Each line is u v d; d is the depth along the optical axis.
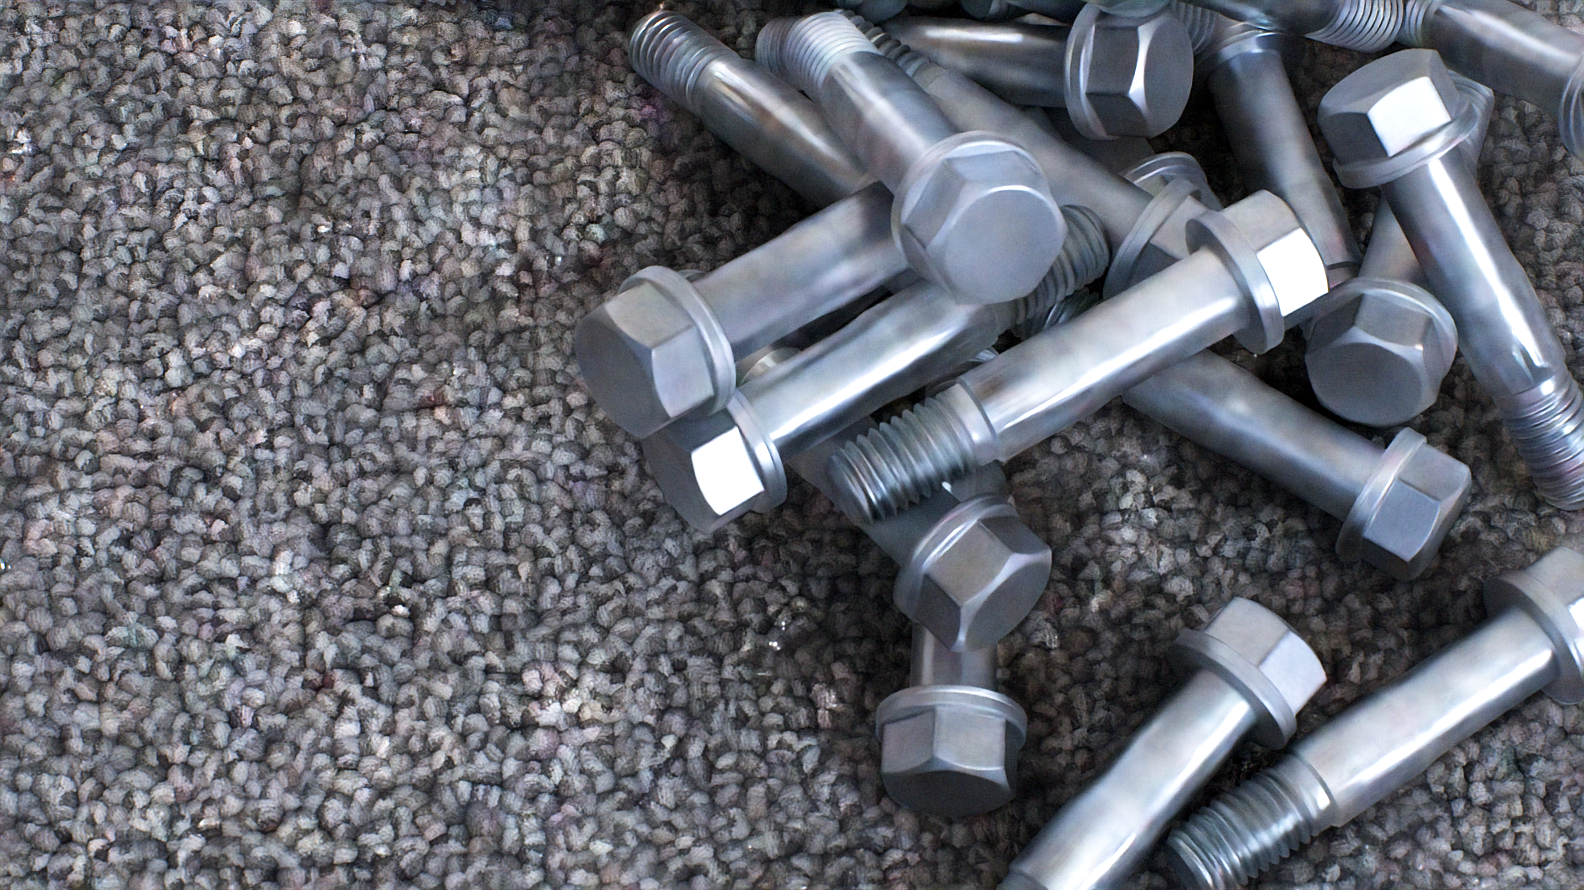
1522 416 0.366
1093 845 0.339
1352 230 0.399
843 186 0.372
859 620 0.369
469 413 0.383
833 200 0.374
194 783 0.357
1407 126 0.348
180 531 0.374
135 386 0.385
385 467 0.379
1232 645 0.347
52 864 0.351
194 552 0.373
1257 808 0.344
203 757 0.358
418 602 0.369
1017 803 0.356
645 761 0.359
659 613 0.369
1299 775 0.345
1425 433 0.383
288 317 0.391
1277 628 0.347
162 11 0.416
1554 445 0.367
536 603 0.369
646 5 0.418
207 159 0.403
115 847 0.352
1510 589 0.353
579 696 0.363
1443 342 0.360
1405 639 0.368
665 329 0.319
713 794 0.357
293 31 0.415
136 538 0.374
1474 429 0.383
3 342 0.388
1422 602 0.371
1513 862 0.353
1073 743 0.360
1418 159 0.348
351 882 0.351
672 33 0.399
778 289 0.331
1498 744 0.361
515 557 0.373
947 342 0.346
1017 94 0.378
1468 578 0.372
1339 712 0.352
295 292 0.393
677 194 0.401
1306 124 0.393
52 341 0.388
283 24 0.415
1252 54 0.394
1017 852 0.353
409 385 0.385
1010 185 0.312
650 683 0.364
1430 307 0.357
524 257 0.396
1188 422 0.371
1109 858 0.339
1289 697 0.347
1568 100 0.359
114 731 0.360
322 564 0.372
